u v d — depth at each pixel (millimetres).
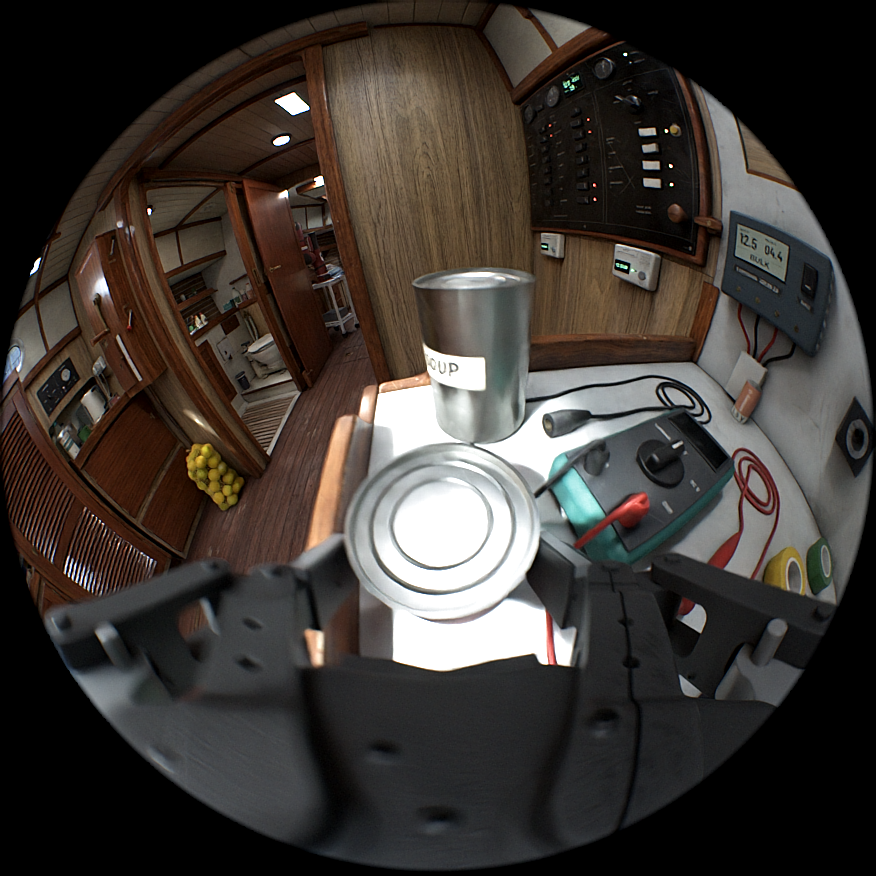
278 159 846
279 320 1600
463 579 72
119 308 377
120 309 385
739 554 77
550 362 244
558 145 279
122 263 304
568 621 54
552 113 211
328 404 1739
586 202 317
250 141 469
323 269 2226
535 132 309
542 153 342
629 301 351
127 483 603
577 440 177
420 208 557
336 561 73
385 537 86
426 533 86
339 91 207
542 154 348
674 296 242
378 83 208
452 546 81
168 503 866
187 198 610
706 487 94
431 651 94
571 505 123
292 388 1969
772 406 113
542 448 177
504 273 152
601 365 249
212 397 961
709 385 203
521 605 105
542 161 363
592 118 145
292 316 1663
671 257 214
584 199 317
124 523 532
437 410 191
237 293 1787
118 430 575
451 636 99
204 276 1600
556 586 62
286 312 1565
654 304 292
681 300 231
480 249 662
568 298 564
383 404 240
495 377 146
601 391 215
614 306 400
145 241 348
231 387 1765
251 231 1096
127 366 535
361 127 333
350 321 3204
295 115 421
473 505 91
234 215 871
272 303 1491
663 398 197
